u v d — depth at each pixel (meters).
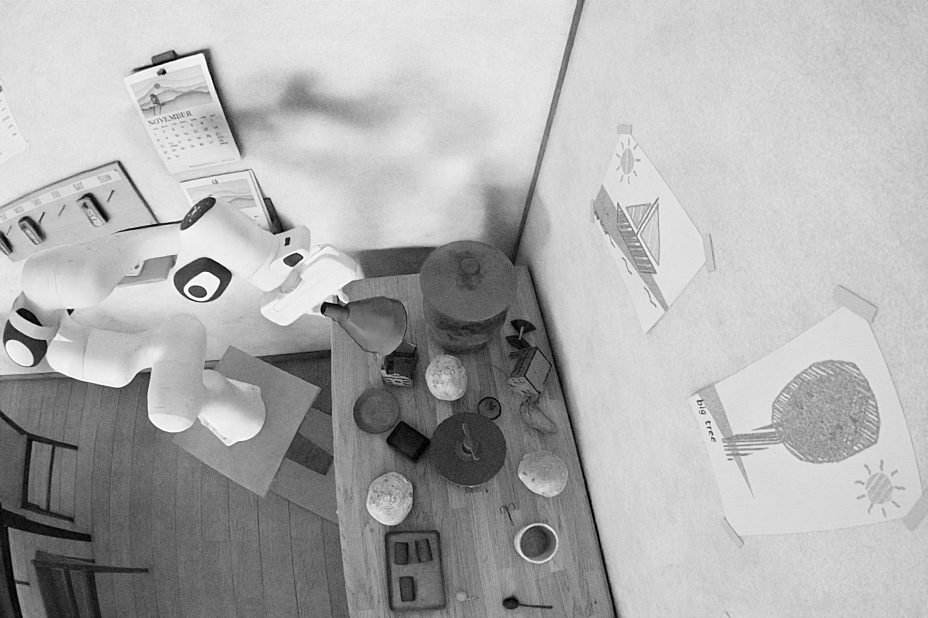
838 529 0.282
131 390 1.680
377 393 1.034
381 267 1.409
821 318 0.324
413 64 0.780
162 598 1.191
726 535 0.464
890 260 0.238
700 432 0.533
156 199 0.901
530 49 0.790
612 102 0.672
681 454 0.581
